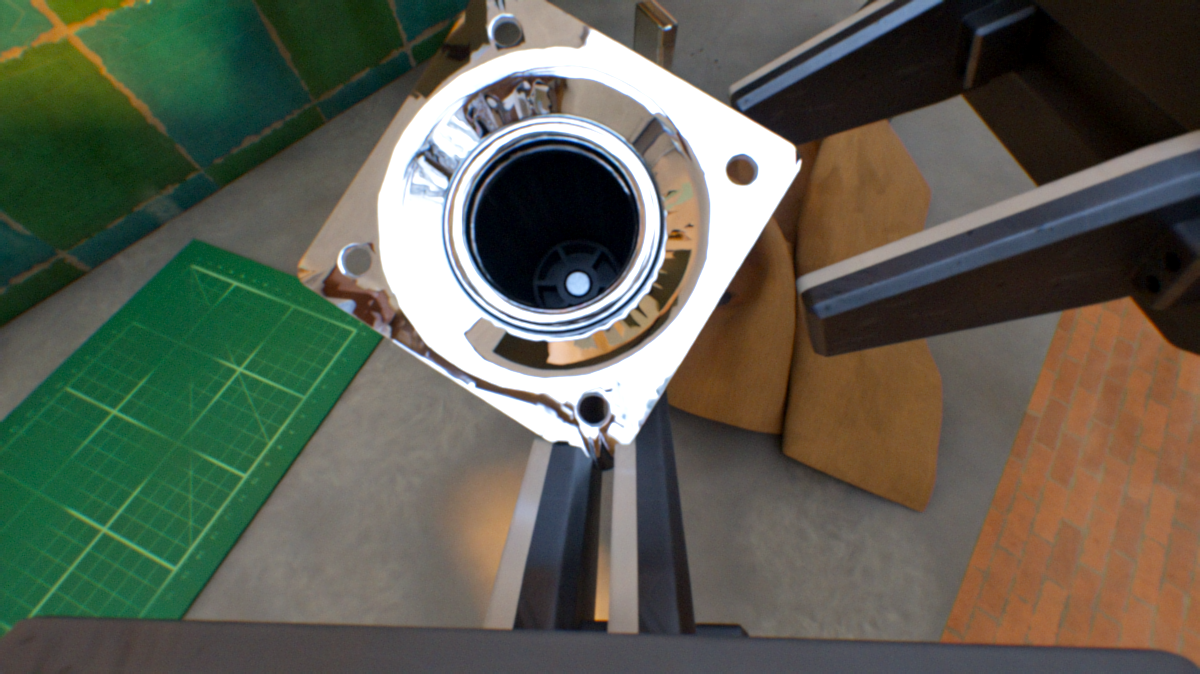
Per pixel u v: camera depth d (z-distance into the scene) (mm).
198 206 360
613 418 71
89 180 304
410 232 75
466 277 76
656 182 78
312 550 244
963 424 273
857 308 83
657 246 77
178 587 233
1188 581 1005
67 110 280
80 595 232
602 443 71
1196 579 1007
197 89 323
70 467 262
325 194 365
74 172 297
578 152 81
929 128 396
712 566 239
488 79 75
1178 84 73
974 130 395
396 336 72
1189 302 75
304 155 387
